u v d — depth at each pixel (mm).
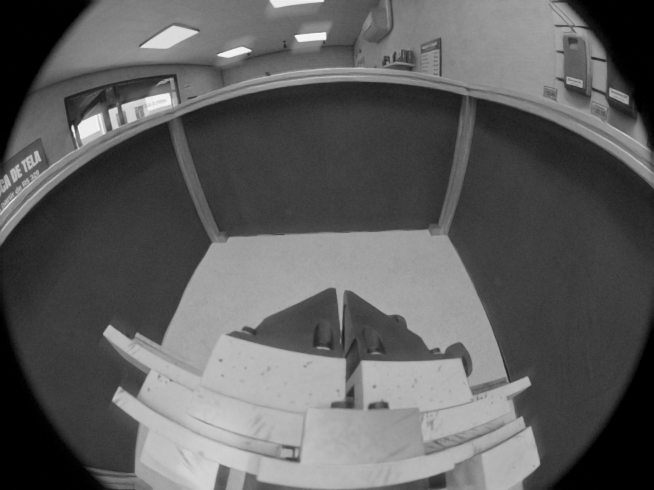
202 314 559
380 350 70
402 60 1169
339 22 2167
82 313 201
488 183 483
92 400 130
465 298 545
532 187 305
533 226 316
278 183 703
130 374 291
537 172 280
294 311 88
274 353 57
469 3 344
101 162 265
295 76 440
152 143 444
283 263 723
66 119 622
